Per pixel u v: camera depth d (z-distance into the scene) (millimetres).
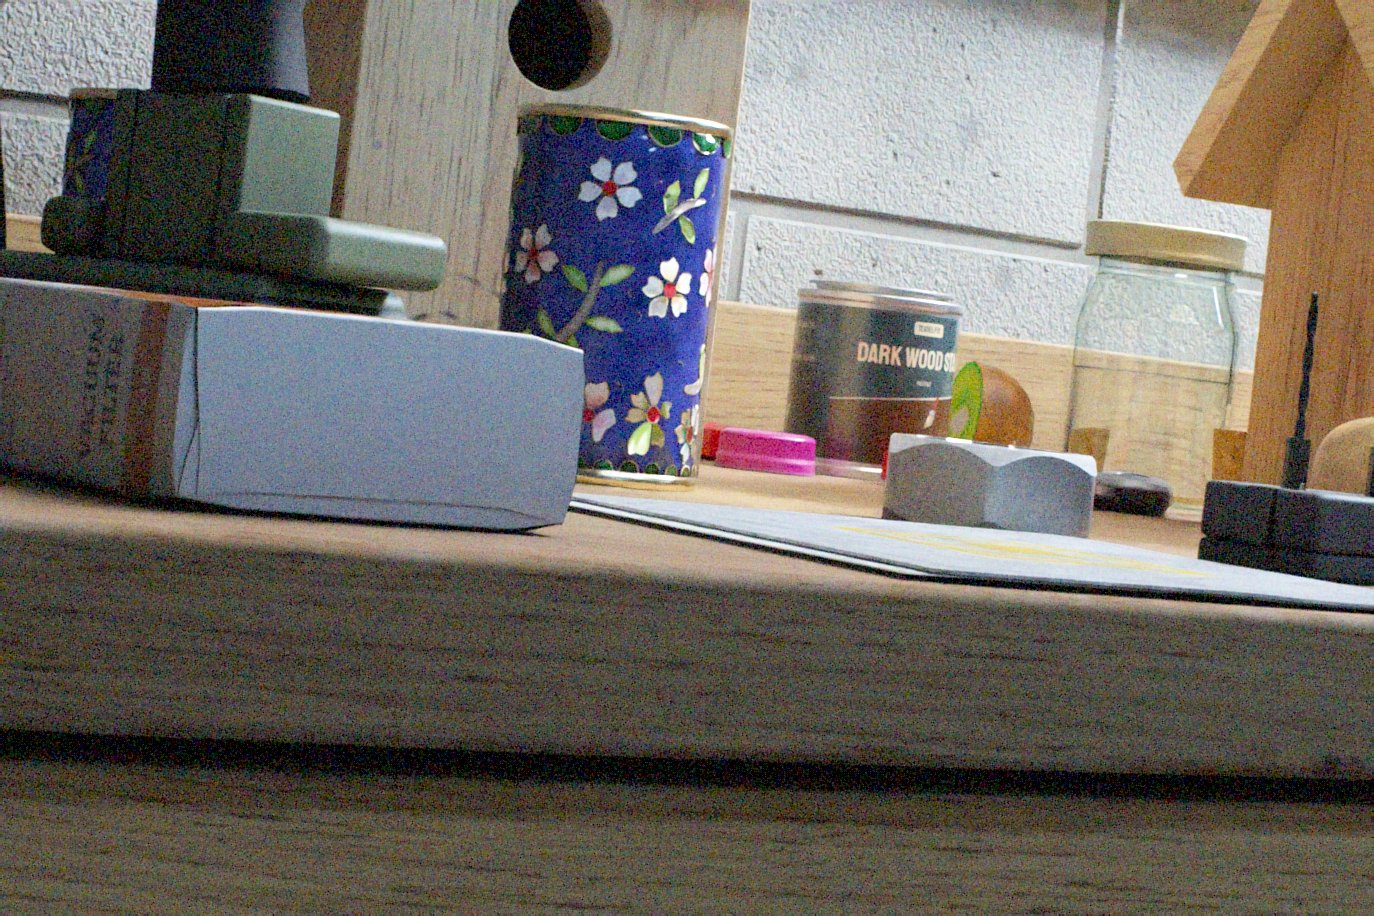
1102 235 1347
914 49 1431
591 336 892
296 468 585
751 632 590
